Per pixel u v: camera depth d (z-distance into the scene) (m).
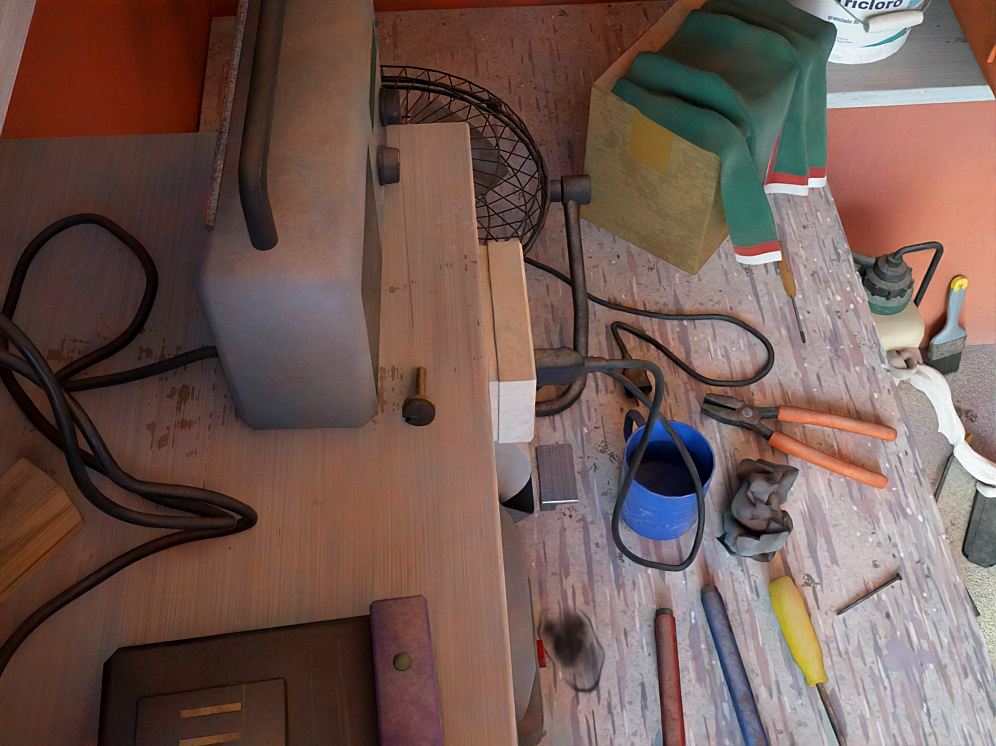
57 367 0.613
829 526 1.088
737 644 1.017
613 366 0.724
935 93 1.378
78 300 0.641
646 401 0.922
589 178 1.189
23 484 0.524
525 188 1.352
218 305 0.497
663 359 1.204
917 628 1.028
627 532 1.082
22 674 0.513
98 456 0.500
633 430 1.150
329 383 0.549
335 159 0.531
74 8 0.959
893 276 1.722
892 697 0.990
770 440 1.130
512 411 0.702
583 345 1.164
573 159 1.381
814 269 1.280
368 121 0.580
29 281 0.648
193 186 0.694
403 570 0.544
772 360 1.196
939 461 2.147
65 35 0.931
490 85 1.460
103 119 1.022
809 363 1.202
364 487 0.571
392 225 0.677
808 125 1.245
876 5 1.321
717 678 0.998
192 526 0.532
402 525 0.558
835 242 1.304
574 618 1.029
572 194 1.186
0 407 0.598
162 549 0.546
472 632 0.526
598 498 1.103
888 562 1.066
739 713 0.968
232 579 0.541
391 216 0.681
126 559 0.540
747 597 1.044
